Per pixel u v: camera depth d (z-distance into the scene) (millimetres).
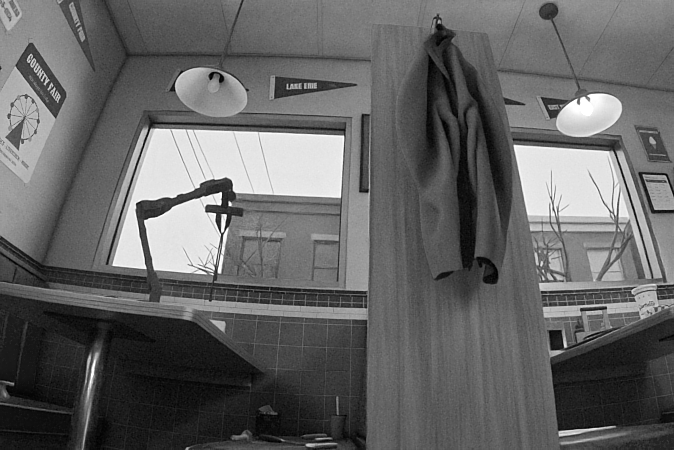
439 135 1014
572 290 2099
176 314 882
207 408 1662
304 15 2544
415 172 955
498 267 847
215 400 1685
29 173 1801
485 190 917
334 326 1920
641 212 2421
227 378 1712
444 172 935
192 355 1385
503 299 945
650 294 1376
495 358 871
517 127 2668
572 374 1829
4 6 1504
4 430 971
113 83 2585
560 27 2587
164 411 1629
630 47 2691
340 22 2594
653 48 2682
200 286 1956
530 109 2759
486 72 1338
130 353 1508
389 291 936
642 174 2540
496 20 2565
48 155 1953
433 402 813
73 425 879
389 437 770
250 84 2670
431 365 855
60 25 1945
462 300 937
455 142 1016
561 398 1799
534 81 2910
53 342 1710
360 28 2636
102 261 1996
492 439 778
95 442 1498
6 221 1637
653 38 2606
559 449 769
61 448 1259
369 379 830
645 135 2741
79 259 1951
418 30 1420
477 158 984
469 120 1034
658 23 2495
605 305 2064
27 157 1780
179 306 894
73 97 2147
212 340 1089
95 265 1952
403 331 890
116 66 2601
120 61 2647
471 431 785
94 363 976
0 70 1525
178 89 1885
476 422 795
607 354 1477
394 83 1275
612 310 2051
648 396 1808
